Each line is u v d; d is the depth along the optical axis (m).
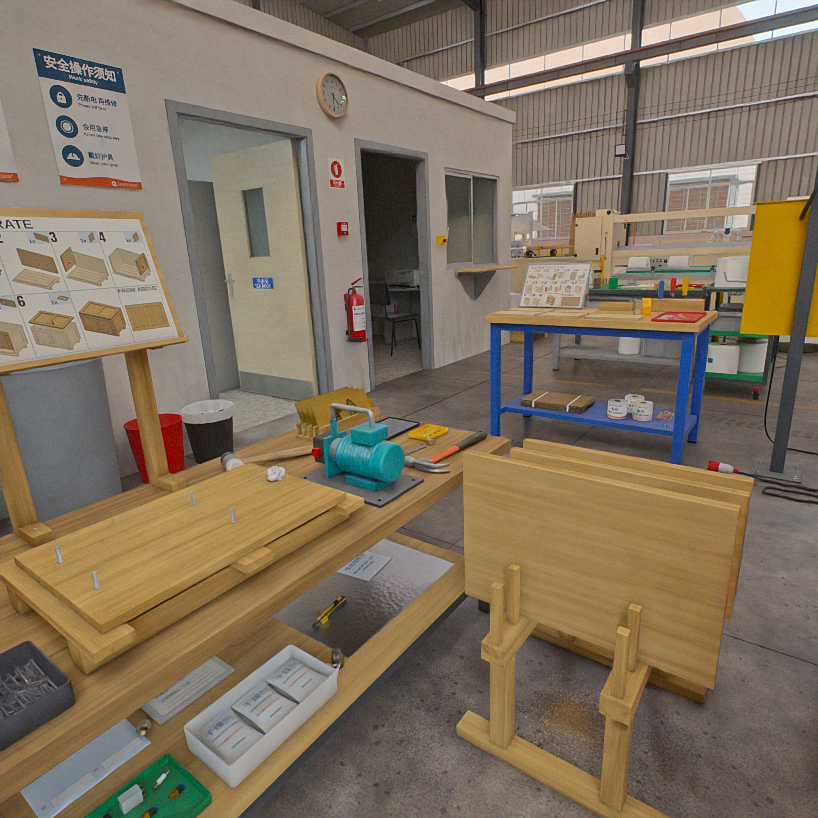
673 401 4.158
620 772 1.117
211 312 4.846
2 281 1.065
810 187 16.559
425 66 23.062
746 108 16.996
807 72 15.966
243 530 1.029
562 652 1.645
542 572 1.235
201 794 1.043
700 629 1.049
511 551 1.272
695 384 3.197
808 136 16.290
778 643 1.644
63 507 2.475
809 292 2.542
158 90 3.012
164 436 2.945
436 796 1.227
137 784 1.067
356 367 4.665
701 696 1.436
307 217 4.062
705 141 17.844
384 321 7.209
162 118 3.050
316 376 4.444
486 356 6.196
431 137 5.088
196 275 3.336
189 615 0.916
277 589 0.978
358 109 4.273
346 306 4.379
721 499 1.206
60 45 2.612
